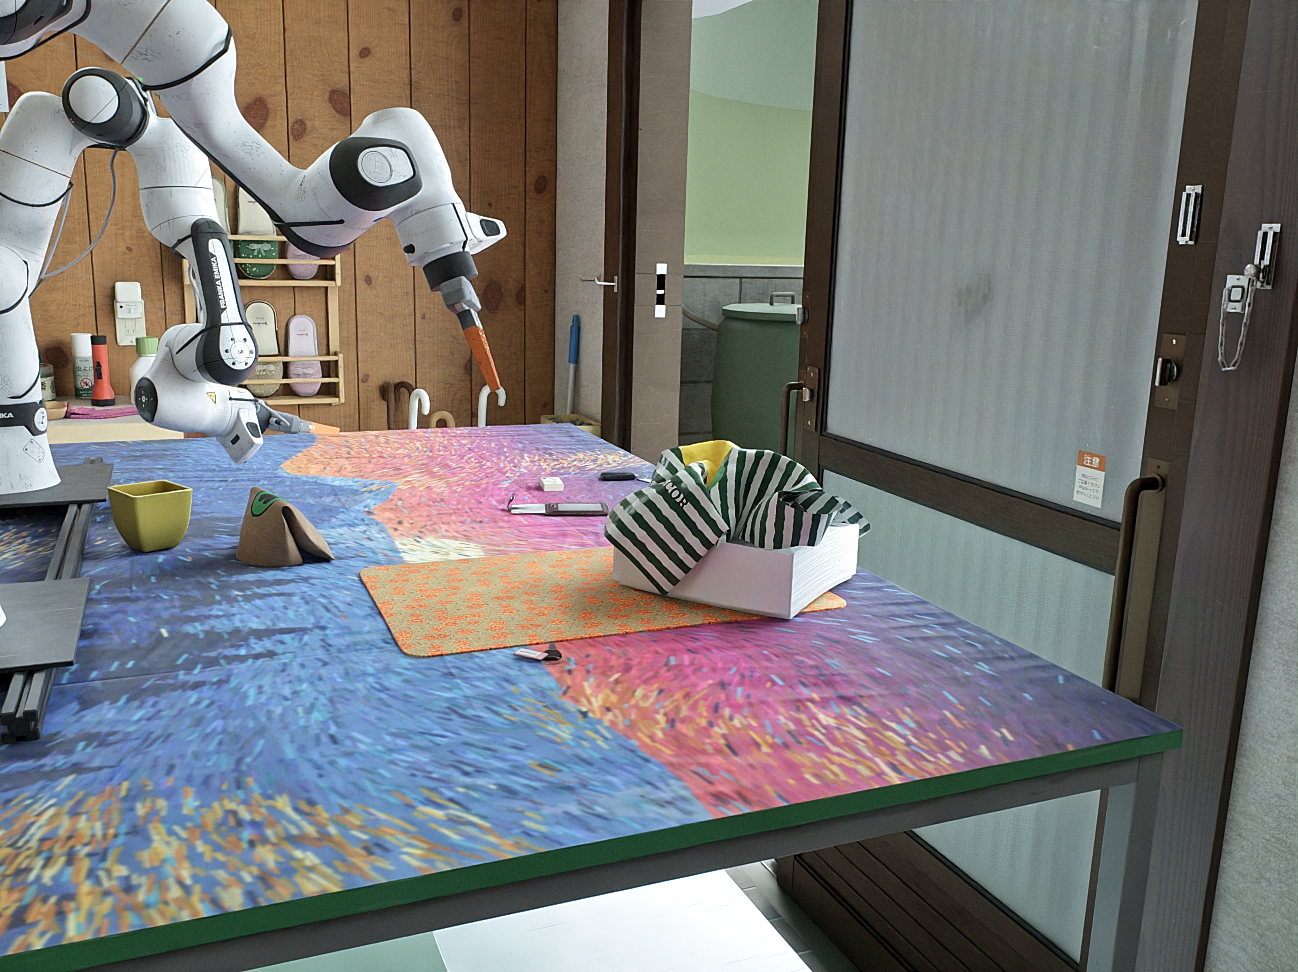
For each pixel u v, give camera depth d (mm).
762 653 1296
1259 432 1224
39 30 1085
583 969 1751
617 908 1912
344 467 2234
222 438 1896
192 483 2060
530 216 3316
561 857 875
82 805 917
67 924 762
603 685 1191
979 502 1723
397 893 827
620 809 935
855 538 1567
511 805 936
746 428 3944
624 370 2951
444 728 1077
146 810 912
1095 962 1197
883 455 1948
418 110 3129
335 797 941
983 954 1792
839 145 2019
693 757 1032
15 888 801
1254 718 1268
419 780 974
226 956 797
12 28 1052
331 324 3142
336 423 3218
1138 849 1152
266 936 805
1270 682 1246
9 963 730
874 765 1027
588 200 3092
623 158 2830
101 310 2920
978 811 1053
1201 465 1296
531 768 1002
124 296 2906
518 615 1393
